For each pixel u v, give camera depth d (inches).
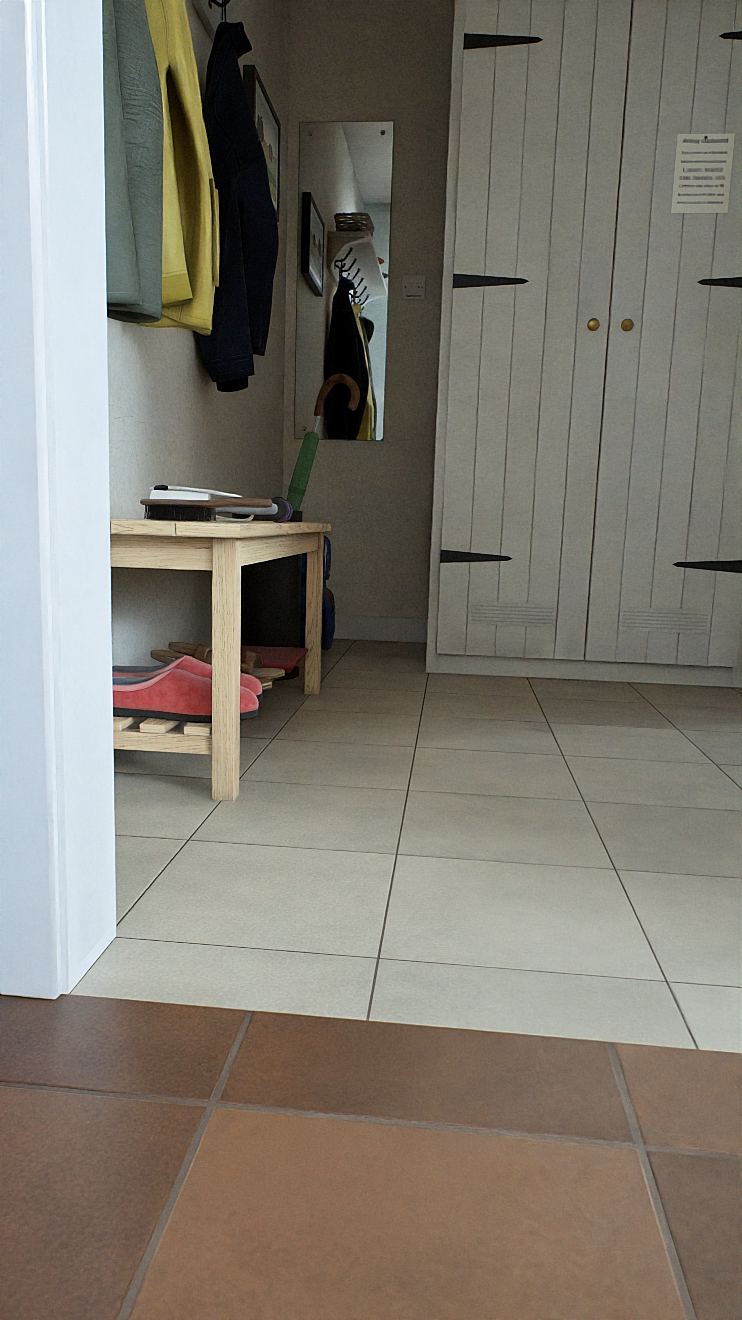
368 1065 29.84
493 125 96.27
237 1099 27.89
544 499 102.01
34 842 32.17
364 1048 30.79
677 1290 21.42
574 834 52.75
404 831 52.37
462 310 99.65
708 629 102.33
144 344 72.30
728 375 97.82
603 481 101.01
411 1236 22.77
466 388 100.95
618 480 100.82
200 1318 20.27
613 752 72.20
